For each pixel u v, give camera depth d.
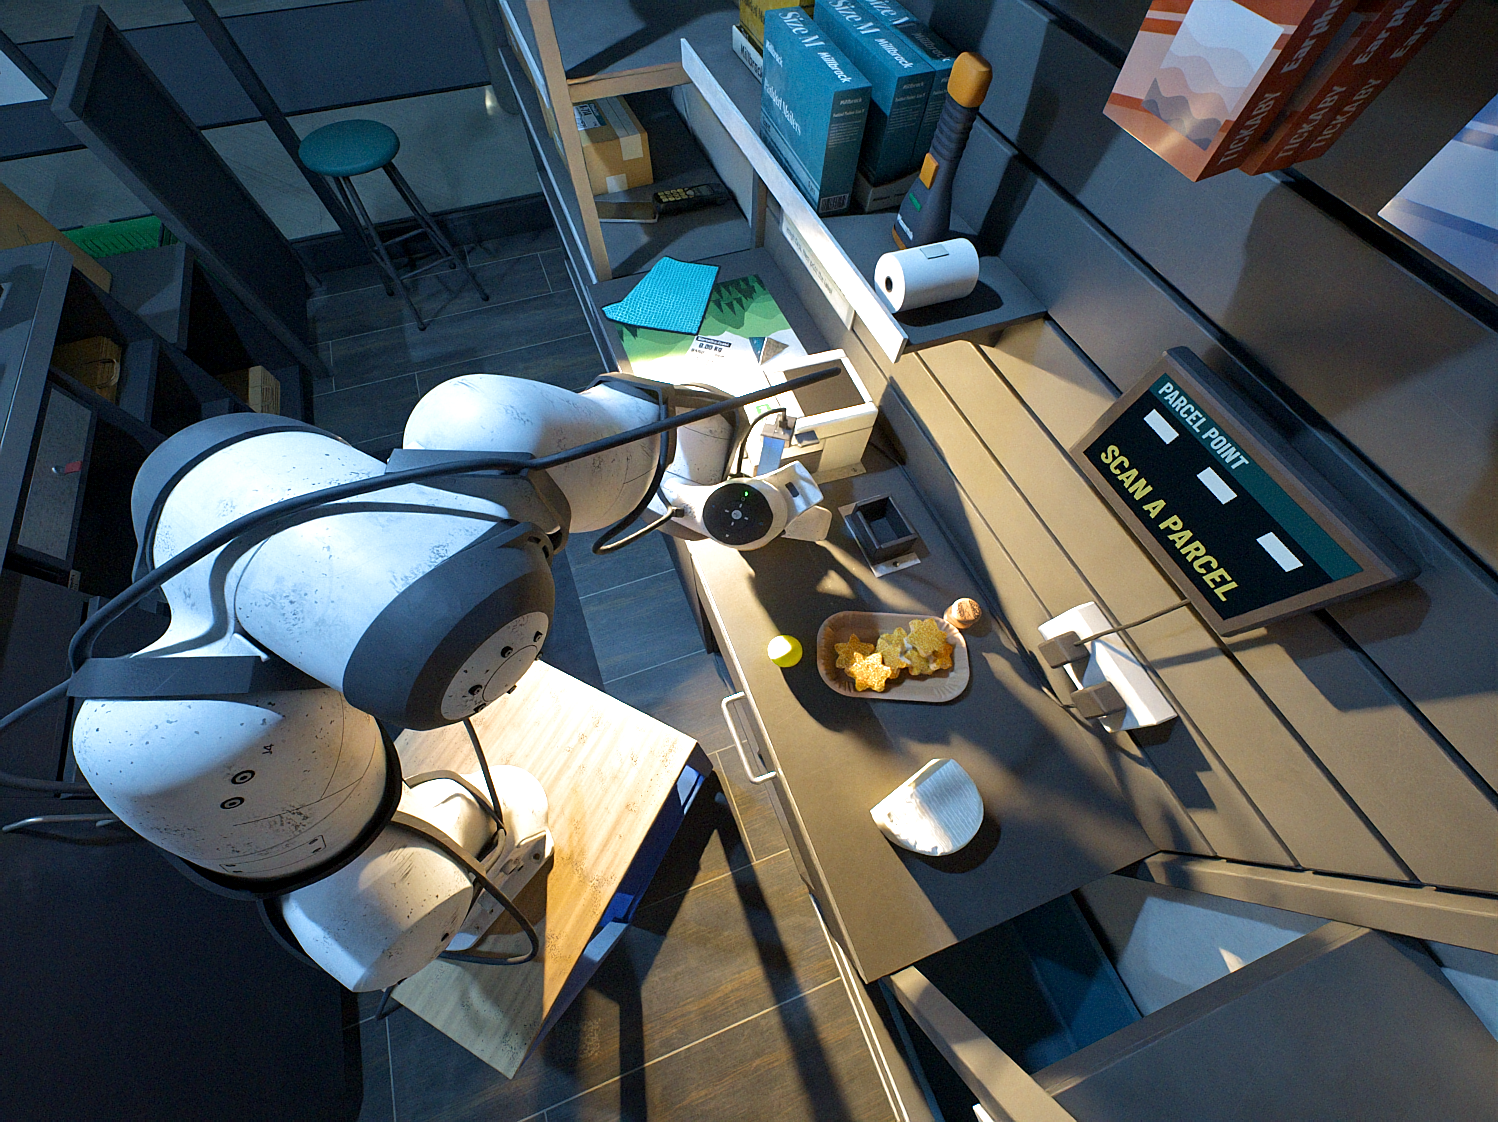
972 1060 0.435
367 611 0.241
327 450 0.288
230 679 0.254
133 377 1.368
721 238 1.289
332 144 1.860
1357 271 0.348
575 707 0.837
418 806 0.479
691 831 1.492
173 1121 0.854
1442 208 0.208
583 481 0.352
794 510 0.710
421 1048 1.283
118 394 1.343
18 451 0.981
